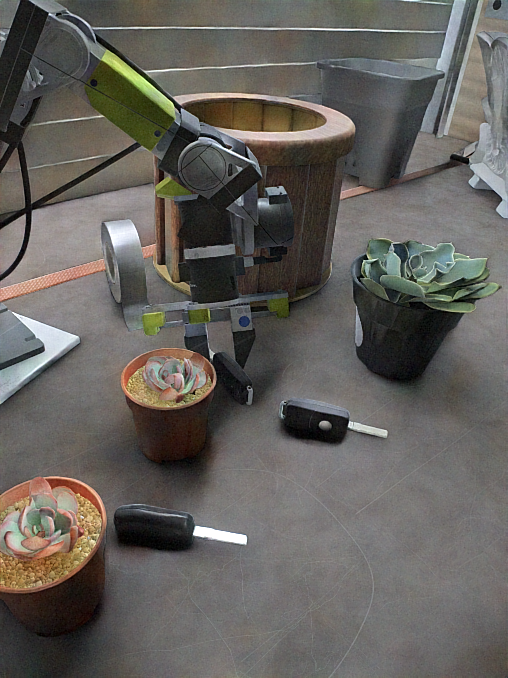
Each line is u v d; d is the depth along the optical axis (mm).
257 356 648
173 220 704
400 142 1166
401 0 1361
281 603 394
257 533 443
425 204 1153
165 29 964
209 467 498
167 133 457
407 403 596
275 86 1225
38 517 346
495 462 530
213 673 350
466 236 1019
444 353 683
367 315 588
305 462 512
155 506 457
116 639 363
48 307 704
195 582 403
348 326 720
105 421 537
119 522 425
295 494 479
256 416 560
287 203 537
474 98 1617
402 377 630
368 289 579
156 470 490
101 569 368
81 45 396
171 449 483
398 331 578
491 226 1074
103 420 538
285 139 609
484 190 1272
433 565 429
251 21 1082
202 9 994
